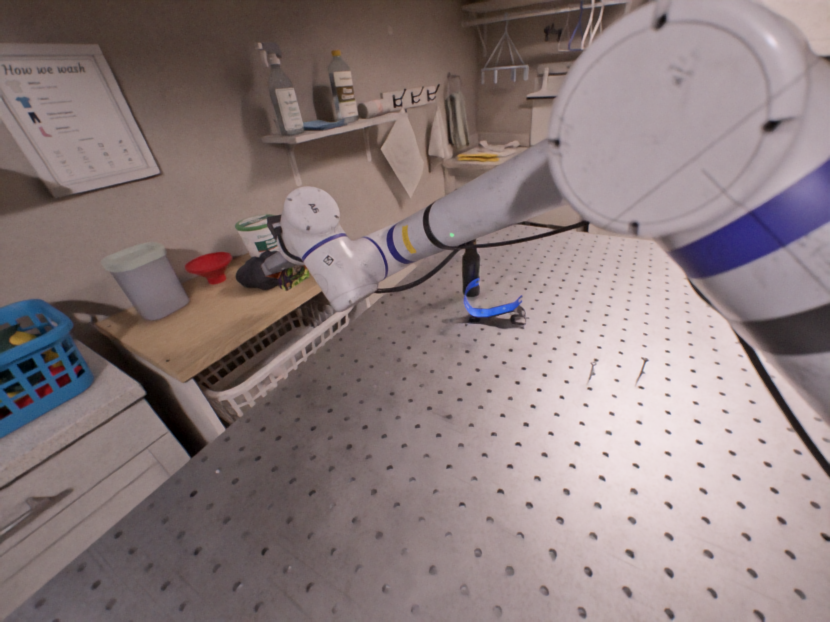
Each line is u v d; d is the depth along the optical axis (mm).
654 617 453
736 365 803
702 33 156
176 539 573
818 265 177
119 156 983
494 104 2740
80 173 923
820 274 178
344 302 640
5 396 685
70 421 728
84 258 980
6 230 846
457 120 2448
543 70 2449
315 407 786
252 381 1011
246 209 1354
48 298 936
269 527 579
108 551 565
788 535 518
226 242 1316
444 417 739
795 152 170
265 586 511
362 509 593
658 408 720
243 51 1214
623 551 516
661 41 167
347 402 792
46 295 931
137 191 1048
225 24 1148
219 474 665
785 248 182
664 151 185
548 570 503
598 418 710
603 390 769
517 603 475
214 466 680
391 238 674
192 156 1153
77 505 783
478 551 539
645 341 891
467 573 507
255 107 1294
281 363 1086
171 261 1171
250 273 1075
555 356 869
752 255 193
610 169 206
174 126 1091
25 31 802
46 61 829
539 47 2408
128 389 797
